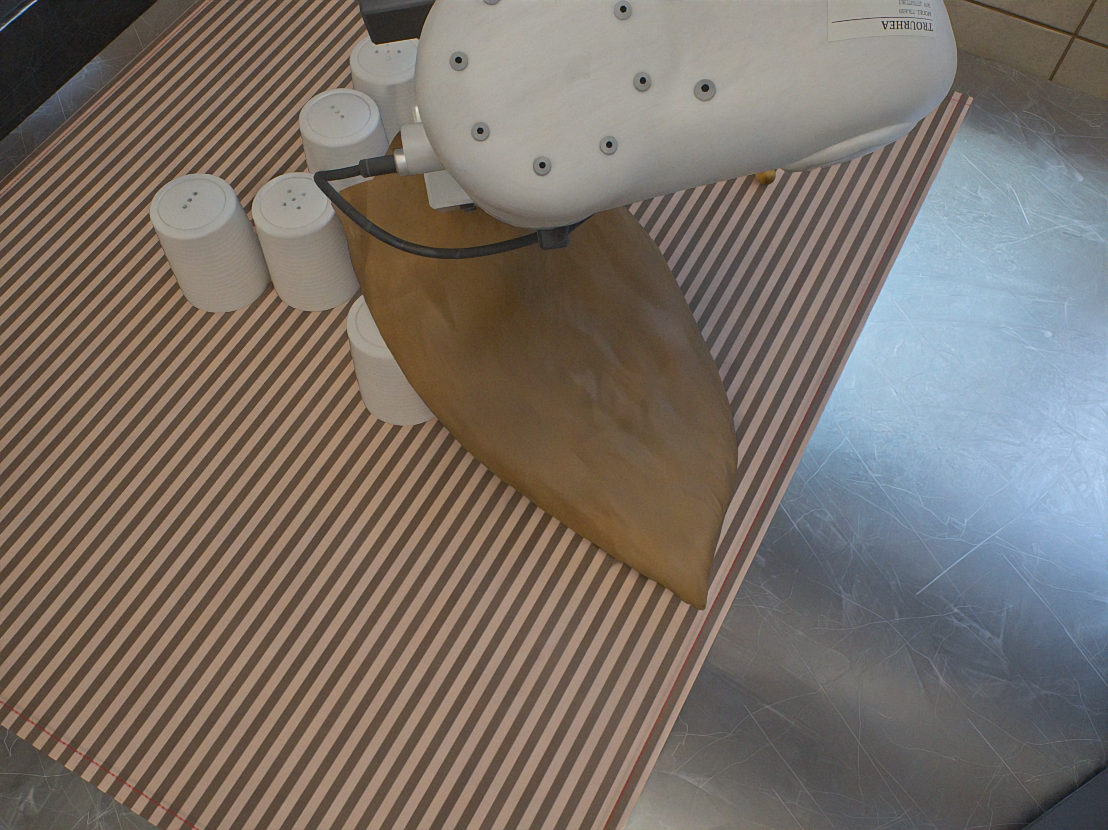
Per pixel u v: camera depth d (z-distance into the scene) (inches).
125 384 25.08
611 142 10.27
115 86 30.18
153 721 21.06
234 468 23.96
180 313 26.15
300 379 25.19
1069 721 21.24
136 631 22.00
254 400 24.88
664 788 20.53
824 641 22.05
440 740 20.91
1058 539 23.27
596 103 10.24
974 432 24.64
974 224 27.86
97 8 33.19
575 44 10.13
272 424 24.55
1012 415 24.88
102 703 21.24
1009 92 30.40
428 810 20.24
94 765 20.62
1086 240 27.61
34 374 25.21
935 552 23.09
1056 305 26.53
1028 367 25.58
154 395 24.93
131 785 20.43
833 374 25.38
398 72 26.41
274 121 29.52
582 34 10.12
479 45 10.11
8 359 25.42
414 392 23.38
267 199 24.20
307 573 22.68
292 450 24.21
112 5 33.69
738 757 20.84
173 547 22.97
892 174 28.68
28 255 27.04
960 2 34.37
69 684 21.43
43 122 29.50
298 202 24.08
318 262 24.67
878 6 10.14
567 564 22.83
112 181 28.34
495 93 10.18
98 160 28.72
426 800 20.33
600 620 22.20
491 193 10.65
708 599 22.45
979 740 21.04
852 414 24.86
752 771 20.70
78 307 26.22
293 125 29.45
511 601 22.40
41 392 24.95
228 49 31.00
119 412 24.69
